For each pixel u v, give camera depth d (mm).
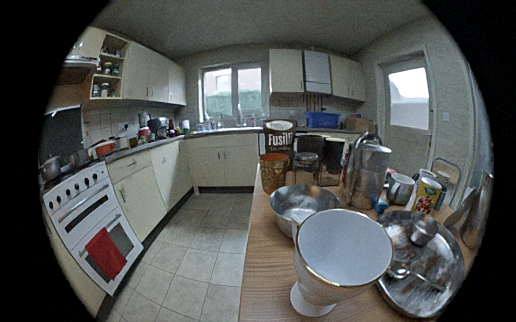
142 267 607
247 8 803
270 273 170
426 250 104
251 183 1808
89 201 307
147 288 455
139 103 1036
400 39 523
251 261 193
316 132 1591
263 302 123
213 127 1758
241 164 1720
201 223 1283
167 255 814
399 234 180
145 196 887
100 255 250
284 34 1395
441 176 169
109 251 337
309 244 122
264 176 369
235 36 1398
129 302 256
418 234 130
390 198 281
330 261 131
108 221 439
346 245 118
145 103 1128
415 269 88
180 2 433
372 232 93
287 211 322
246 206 1613
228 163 1713
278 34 1403
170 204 1253
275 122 530
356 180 295
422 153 841
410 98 870
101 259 244
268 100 2001
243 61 1805
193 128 2117
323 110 1884
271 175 357
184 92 1814
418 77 618
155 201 1016
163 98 1327
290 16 957
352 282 89
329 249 129
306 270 69
